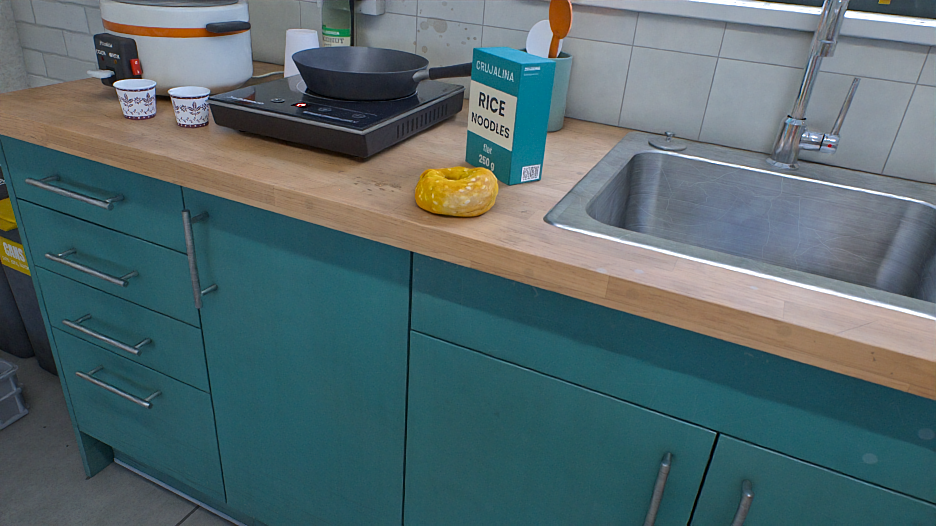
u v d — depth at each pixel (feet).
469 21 4.262
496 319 2.775
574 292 2.405
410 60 3.934
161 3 3.665
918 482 2.258
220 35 3.845
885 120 3.475
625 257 2.448
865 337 2.052
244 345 3.605
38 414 5.712
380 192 2.862
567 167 3.339
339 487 3.742
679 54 3.789
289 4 4.812
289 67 4.278
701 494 2.672
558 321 2.642
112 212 3.650
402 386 3.187
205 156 3.121
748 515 2.613
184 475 4.467
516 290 2.672
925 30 3.207
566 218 2.723
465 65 3.394
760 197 3.541
